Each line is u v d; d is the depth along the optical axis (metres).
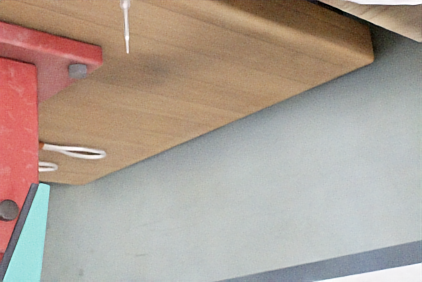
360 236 0.583
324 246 0.609
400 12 0.495
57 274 0.929
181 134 0.719
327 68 0.583
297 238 0.633
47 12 0.452
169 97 0.616
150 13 0.465
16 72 0.473
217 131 0.735
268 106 0.685
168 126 0.691
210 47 0.524
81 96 0.596
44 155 0.748
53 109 0.619
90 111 0.632
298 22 0.519
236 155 0.709
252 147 0.693
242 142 0.705
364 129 0.596
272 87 0.614
